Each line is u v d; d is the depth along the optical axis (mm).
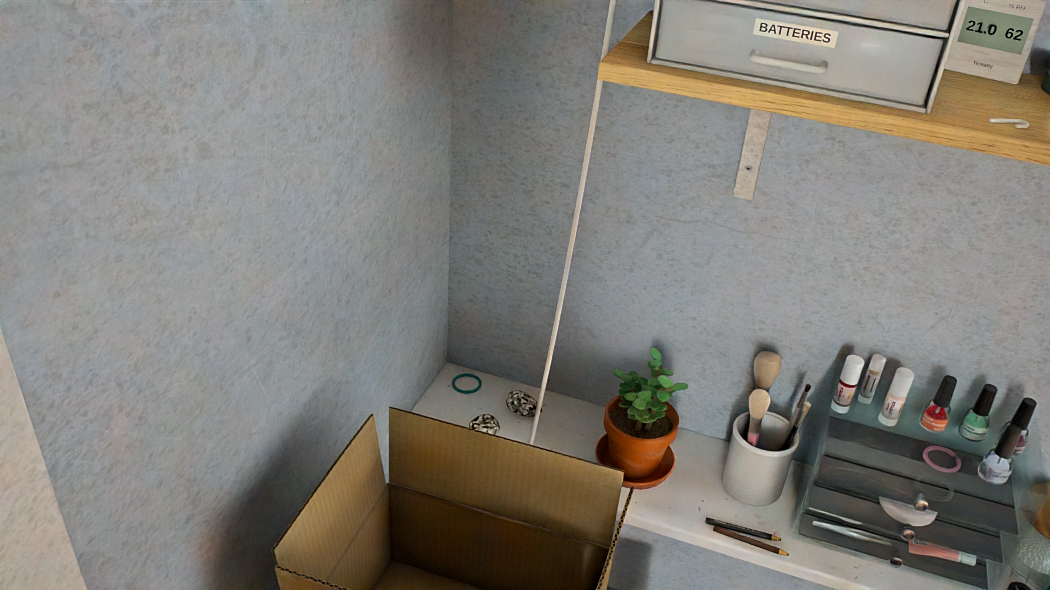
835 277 1061
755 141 1000
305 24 775
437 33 1037
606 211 1127
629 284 1170
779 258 1075
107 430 657
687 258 1120
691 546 1134
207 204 706
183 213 681
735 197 1055
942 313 1035
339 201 912
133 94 599
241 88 711
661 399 1079
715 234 1089
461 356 1340
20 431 558
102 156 586
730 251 1093
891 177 977
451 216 1216
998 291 998
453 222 1220
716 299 1134
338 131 875
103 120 579
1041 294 982
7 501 561
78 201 576
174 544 776
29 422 563
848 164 987
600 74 816
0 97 500
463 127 1139
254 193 765
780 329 1123
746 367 1170
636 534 1158
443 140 1133
